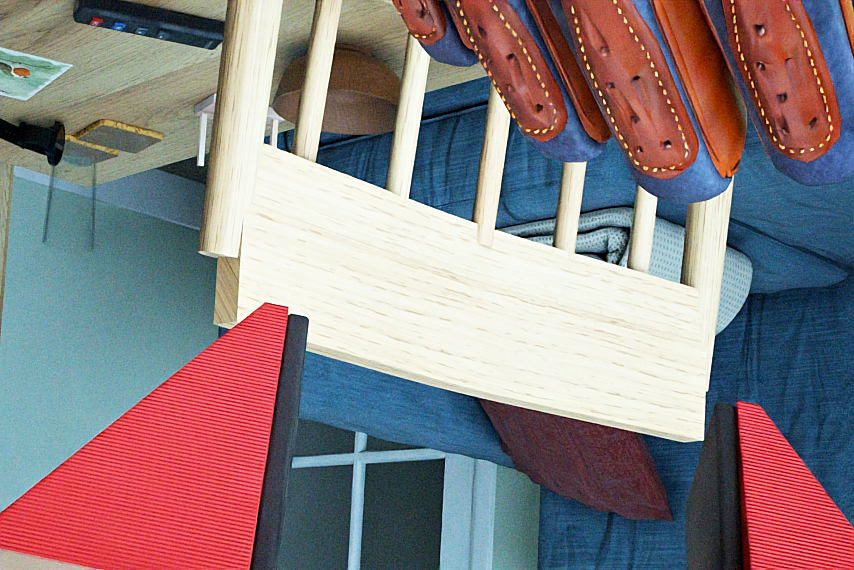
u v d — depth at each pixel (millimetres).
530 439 3291
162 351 4602
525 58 325
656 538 3307
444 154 2850
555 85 329
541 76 327
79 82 2318
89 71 2273
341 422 3352
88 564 145
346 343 996
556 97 330
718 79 315
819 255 2915
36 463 4354
